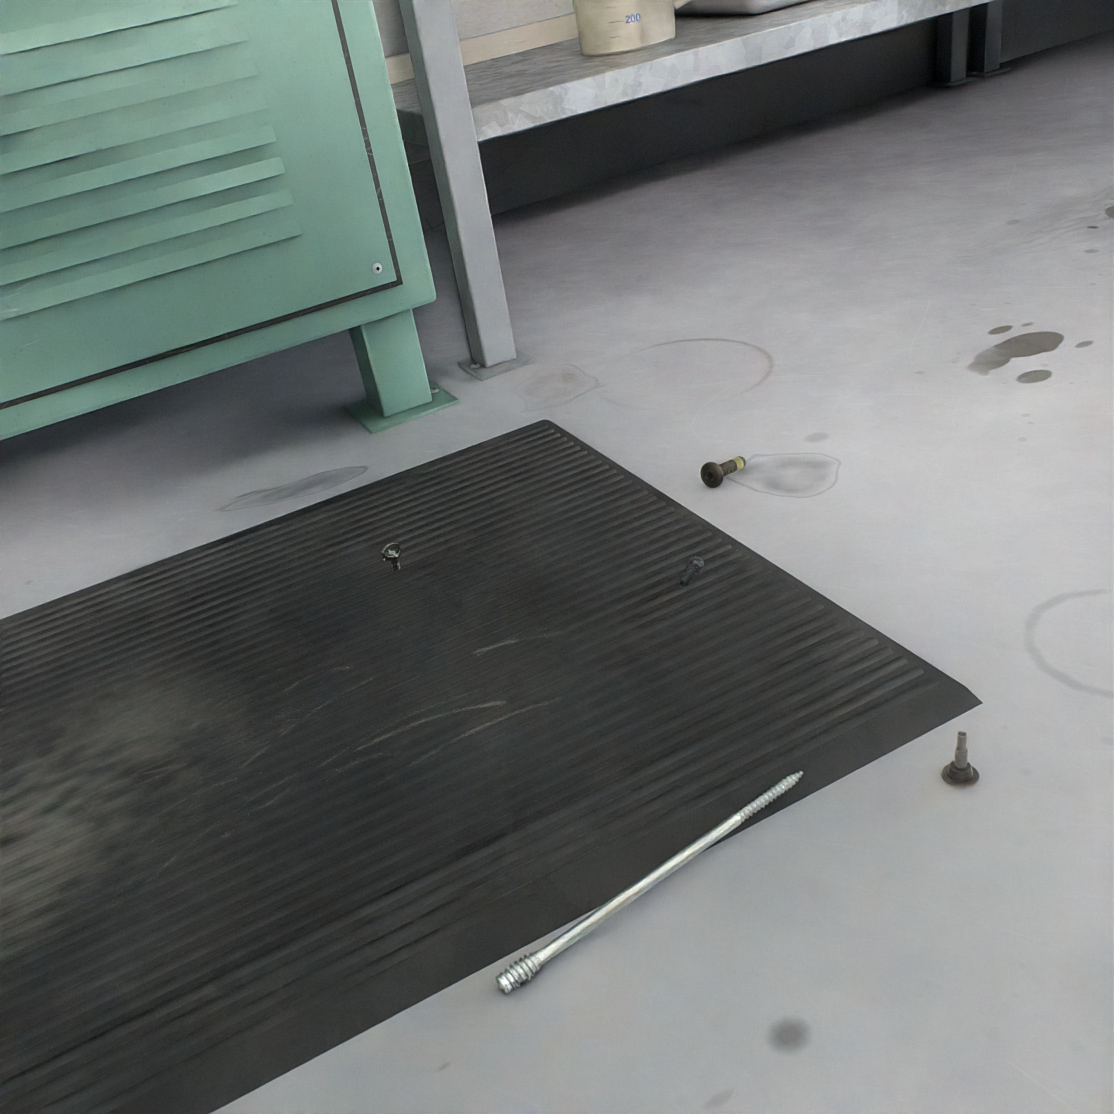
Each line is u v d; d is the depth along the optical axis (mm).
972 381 882
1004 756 532
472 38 1460
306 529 853
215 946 510
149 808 600
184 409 1141
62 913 546
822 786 535
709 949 467
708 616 664
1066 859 475
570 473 857
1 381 836
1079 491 719
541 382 1037
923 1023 422
